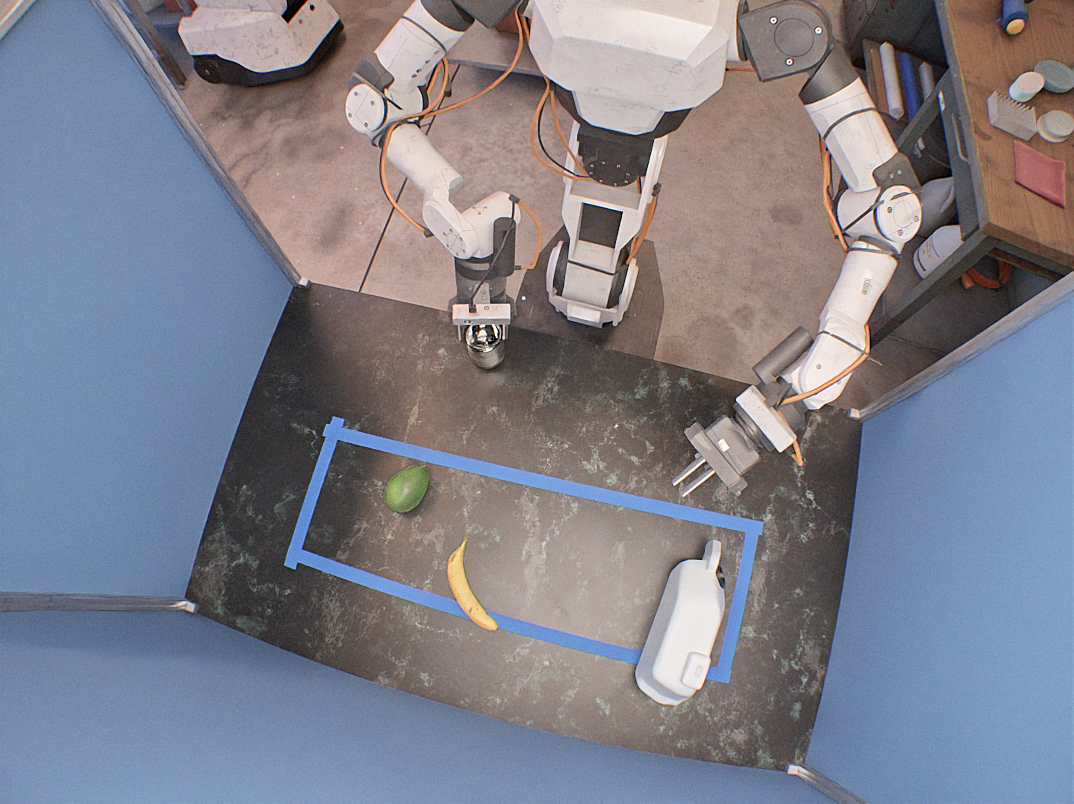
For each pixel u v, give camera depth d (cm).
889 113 206.9
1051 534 54.6
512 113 227.5
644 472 112.8
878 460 105.1
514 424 115.5
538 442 114.5
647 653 97.1
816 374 76.3
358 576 106.5
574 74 74.8
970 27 135.0
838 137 69.8
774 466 113.1
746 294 203.1
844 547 108.2
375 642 103.0
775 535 109.1
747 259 207.4
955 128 131.1
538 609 105.2
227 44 208.7
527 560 107.8
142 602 87.5
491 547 108.5
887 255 74.0
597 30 66.2
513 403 116.8
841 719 89.2
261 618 103.7
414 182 89.7
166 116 70.5
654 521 110.0
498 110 228.0
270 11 201.5
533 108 228.3
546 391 117.5
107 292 69.9
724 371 194.4
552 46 70.1
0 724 36.5
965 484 75.0
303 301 123.5
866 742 78.9
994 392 72.2
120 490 81.0
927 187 175.9
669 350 196.5
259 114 230.2
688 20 63.1
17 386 57.0
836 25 253.3
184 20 203.1
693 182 217.5
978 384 76.7
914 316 179.6
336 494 111.1
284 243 209.1
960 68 128.8
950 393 84.4
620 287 129.9
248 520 109.3
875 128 67.6
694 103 74.8
